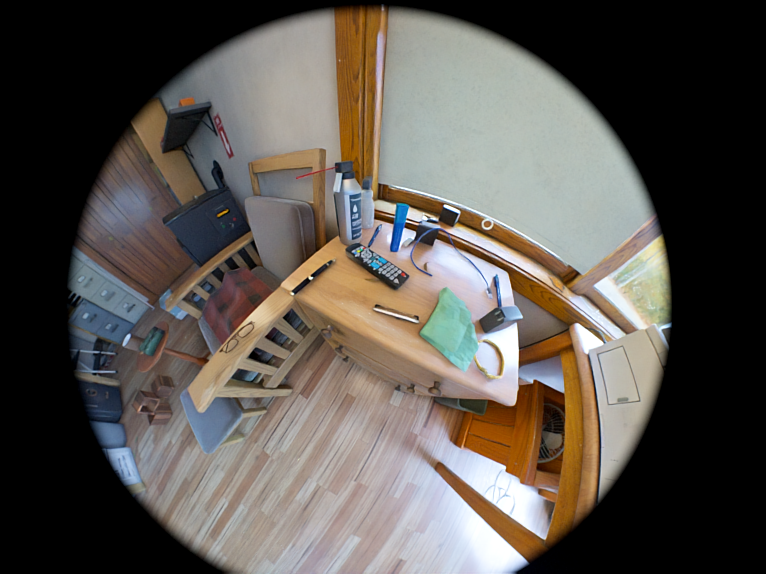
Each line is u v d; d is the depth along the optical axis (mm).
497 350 221
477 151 237
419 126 251
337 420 708
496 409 527
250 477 454
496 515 161
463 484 346
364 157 334
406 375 376
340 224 320
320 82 175
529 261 368
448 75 122
